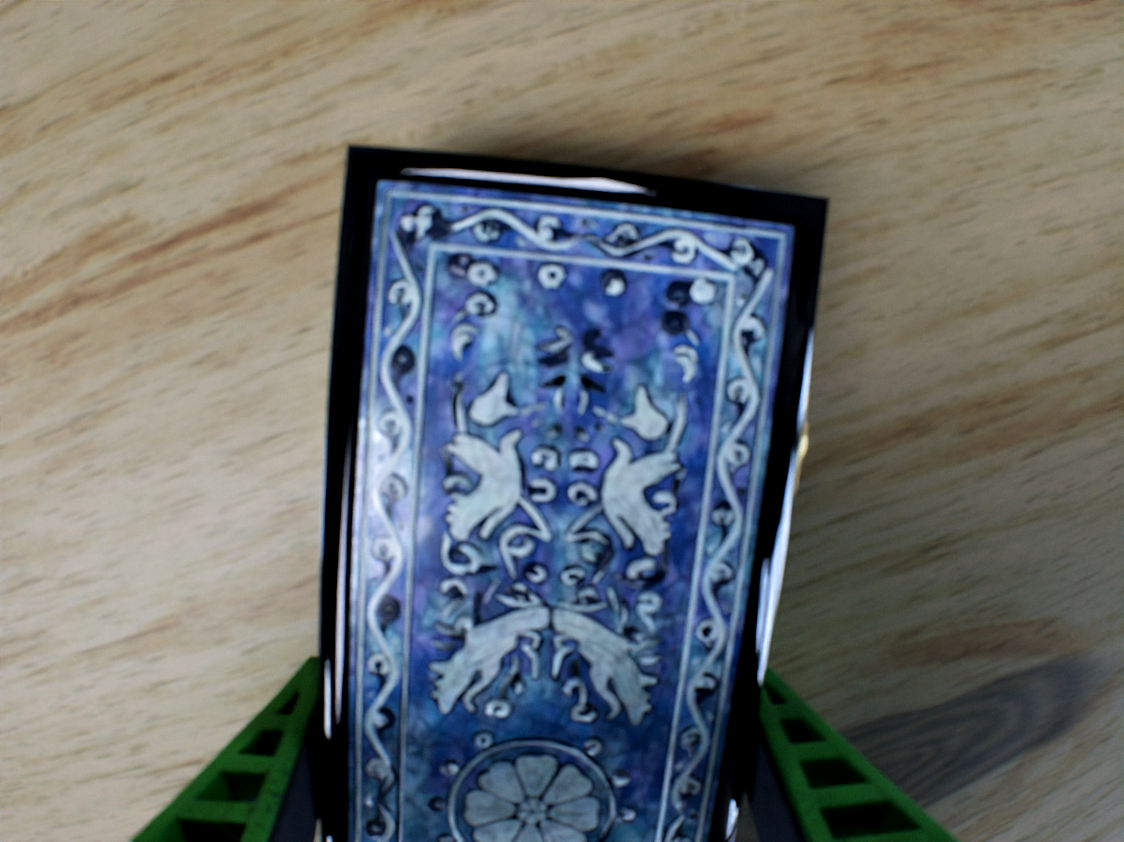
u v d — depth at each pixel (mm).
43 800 128
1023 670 139
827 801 92
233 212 117
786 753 101
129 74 113
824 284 126
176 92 114
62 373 118
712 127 121
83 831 129
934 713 139
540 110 119
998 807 143
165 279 118
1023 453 133
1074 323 130
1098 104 126
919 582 135
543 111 119
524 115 119
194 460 122
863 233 125
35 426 119
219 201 117
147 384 120
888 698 137
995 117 124
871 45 121
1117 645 140
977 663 138
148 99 114
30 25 110
